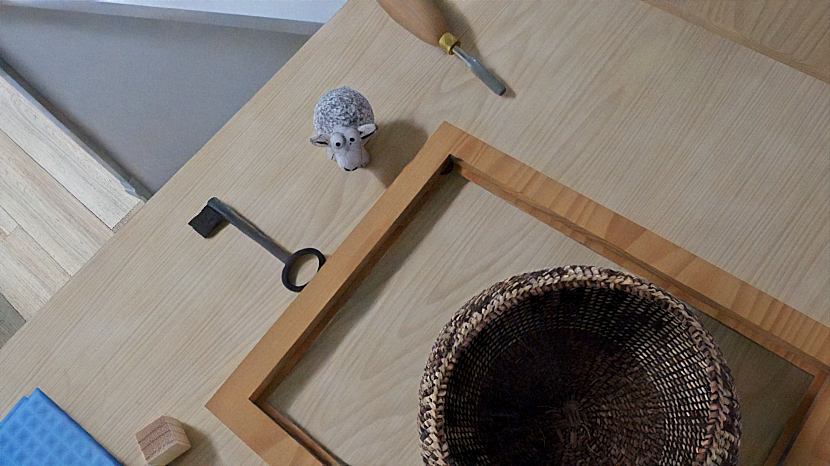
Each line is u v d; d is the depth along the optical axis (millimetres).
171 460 494
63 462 501
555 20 602
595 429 450
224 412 482
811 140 511
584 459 443
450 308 506
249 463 484
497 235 524
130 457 501
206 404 487
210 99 1133
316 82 621
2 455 511
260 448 466
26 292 1668
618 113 551
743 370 451
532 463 446
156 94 1169
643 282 433
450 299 509
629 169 528
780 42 538
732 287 456
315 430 485
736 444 390
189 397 513
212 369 519
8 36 1119
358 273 521
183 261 565
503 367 477
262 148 600
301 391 499
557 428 451
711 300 456
